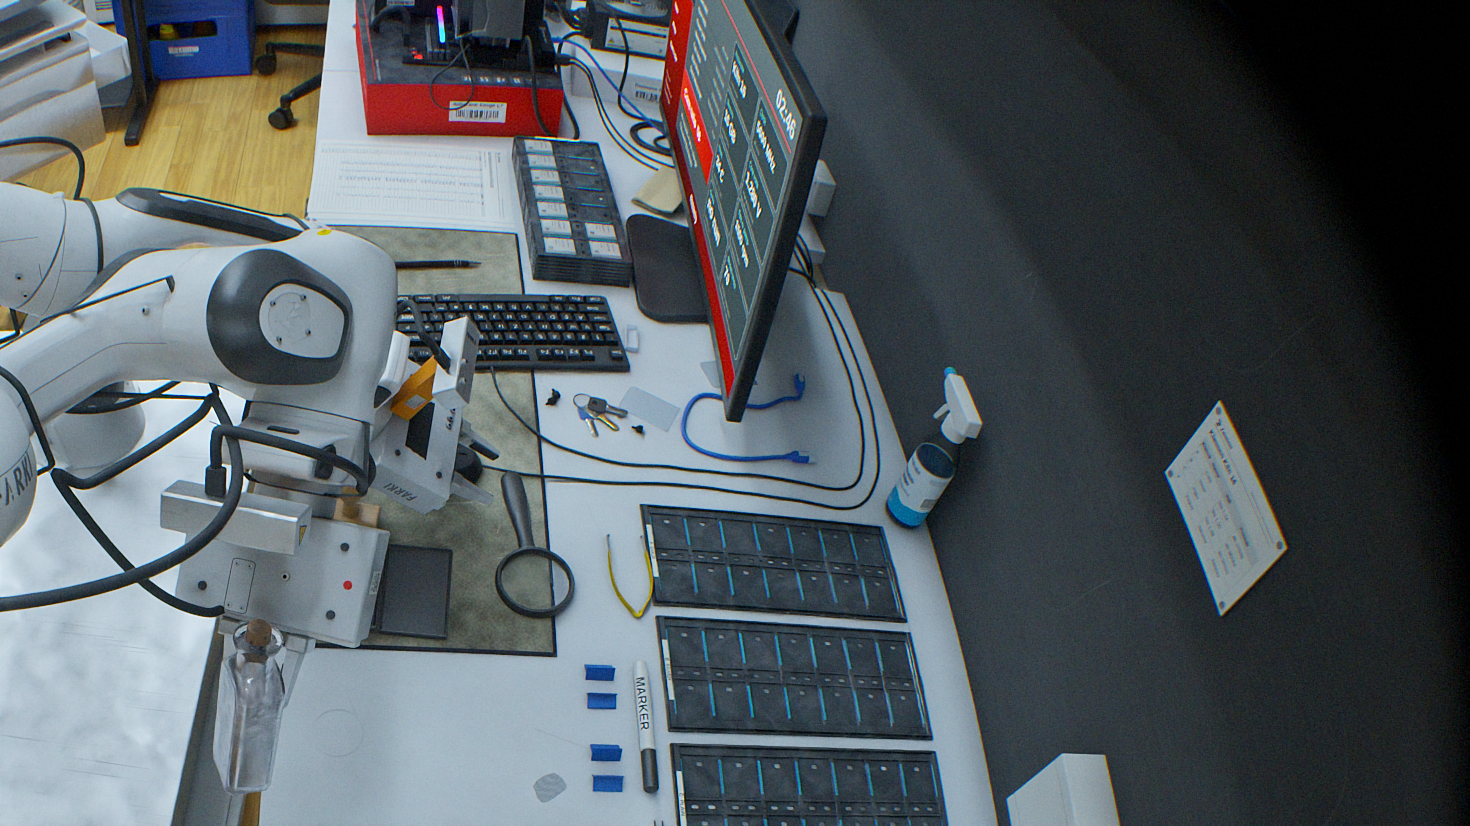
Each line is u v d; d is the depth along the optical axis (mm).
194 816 1657
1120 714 770
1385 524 400
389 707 1069
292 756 1049
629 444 1212
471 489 1029
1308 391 465
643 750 1030
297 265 627
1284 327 478
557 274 1328
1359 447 417
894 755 1028
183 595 764
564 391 1249
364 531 722
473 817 1018
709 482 1187
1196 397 614
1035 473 903
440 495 990
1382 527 404
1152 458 694
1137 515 728
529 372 1260
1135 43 552
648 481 1188
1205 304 575
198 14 2622
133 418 1386
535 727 1057
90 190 2591
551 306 1289
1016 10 727
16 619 1293
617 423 1226
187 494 636
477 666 1087
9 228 773
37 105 1680
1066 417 831
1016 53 758
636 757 1040
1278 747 541
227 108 2758
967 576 1070
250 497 639
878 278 1228
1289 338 475
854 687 1064
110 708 1237
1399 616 394
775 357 1282
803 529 1155
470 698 1072
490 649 1092
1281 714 538
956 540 1092
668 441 1214
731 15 935
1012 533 962
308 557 736
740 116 962
